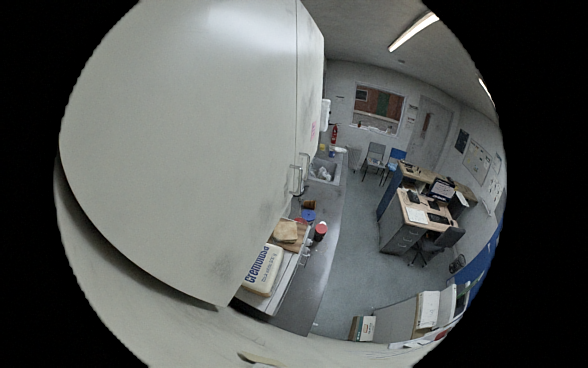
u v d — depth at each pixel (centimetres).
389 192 180.2
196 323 9.7
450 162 174.0
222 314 22.9
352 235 188.0
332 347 27.5
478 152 80.0
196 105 10.6
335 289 130.1
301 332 46.2
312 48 34.4
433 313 29.7
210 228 16.2
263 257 46.8
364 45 101.6
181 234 12.0
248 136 19.5
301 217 98.7
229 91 13.6
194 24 6.2
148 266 8.2
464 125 114.5
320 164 182.6
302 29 24.1
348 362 10.2
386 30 51.2
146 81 5.6
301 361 10.0
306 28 25.9
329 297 123.3
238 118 16.5
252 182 23.7
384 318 71.0
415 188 154.9
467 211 103.6
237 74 13.6
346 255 164.2
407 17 21.7
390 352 12.3
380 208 202.1
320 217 107.8
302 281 70.0
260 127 21.7
